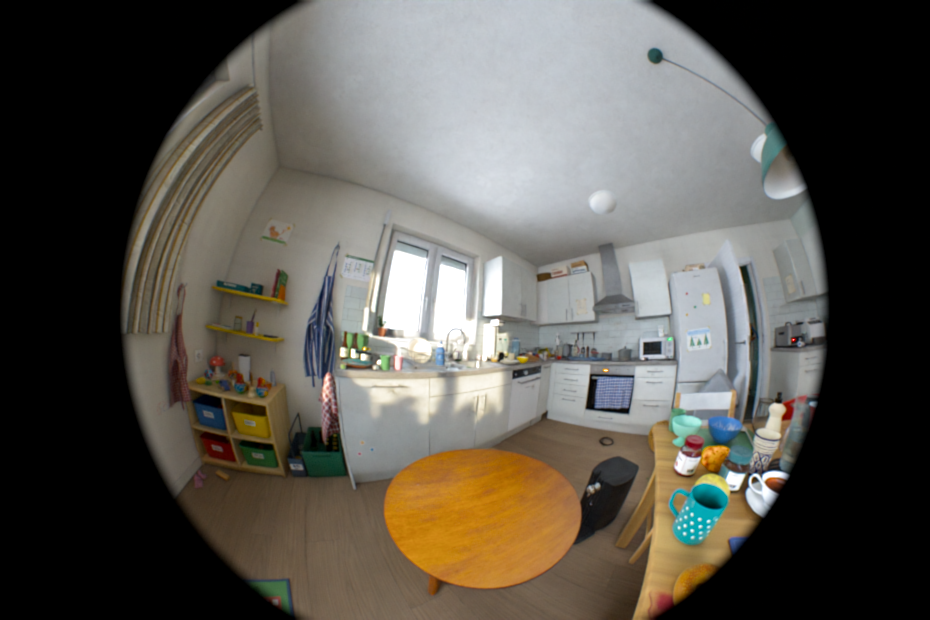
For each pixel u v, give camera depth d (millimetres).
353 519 398
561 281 2633
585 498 517
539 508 378
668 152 501
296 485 411
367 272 1440
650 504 223
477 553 203
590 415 1714
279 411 640
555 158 1049
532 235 2331
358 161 1043
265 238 753
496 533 282
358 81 350
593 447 1255
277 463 429
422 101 621
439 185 1512
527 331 2946
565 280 2579
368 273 1446
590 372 1865
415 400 1067
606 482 460
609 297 2032
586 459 1090
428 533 265
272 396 589
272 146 449
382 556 239
